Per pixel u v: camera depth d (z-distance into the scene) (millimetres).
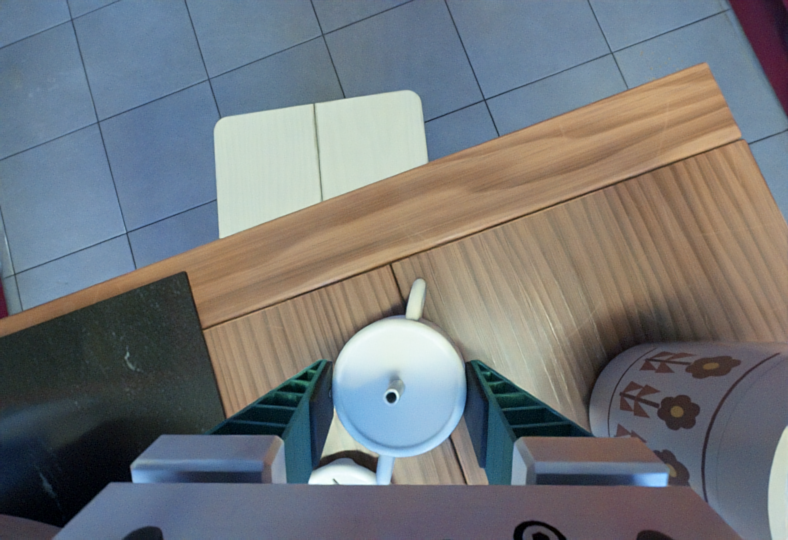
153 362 206
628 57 981
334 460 196
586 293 193
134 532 60
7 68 1136
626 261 193
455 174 205
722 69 958
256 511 67
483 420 121
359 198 208
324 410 135
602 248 195
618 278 193
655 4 989
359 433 144
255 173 552
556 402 189
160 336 207
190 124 1067
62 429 207
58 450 206
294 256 208
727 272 189
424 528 63
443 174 206
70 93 1109
